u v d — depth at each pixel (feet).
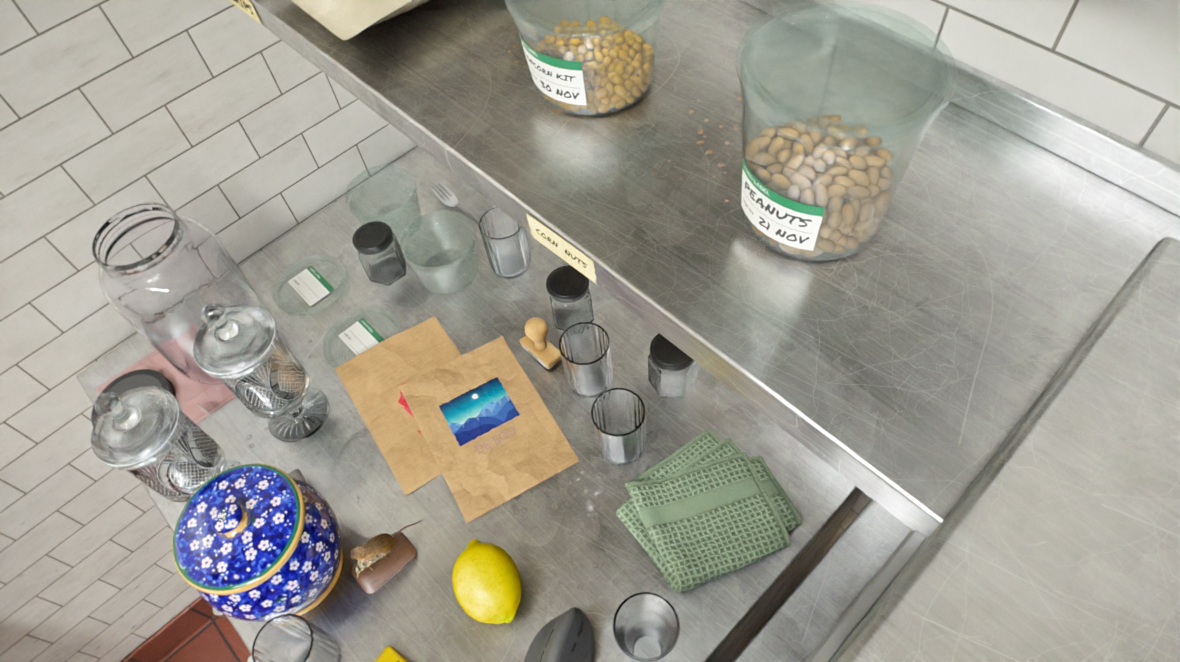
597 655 2.747
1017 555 1.089
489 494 3.124
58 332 3.600
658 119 1.845
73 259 3.449
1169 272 1.353
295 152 3.991
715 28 2.040
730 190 1.695
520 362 3.490
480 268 3.825
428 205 4.102
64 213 3.298
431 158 4.314
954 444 1.316
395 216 4.072
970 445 1.313
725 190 1.696
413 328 3.618
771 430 3.212
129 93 3.206
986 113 1.758
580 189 1.727
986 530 1.113
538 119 1.875
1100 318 1.331
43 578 4.410
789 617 2.777
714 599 2.833
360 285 3.815
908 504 1.281
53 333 3.584
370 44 2.106
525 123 1.869
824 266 1.556
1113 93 1.549
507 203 1.774
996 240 1.566
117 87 3.156
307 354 3.596
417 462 3.228
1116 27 1.465
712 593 2.846
